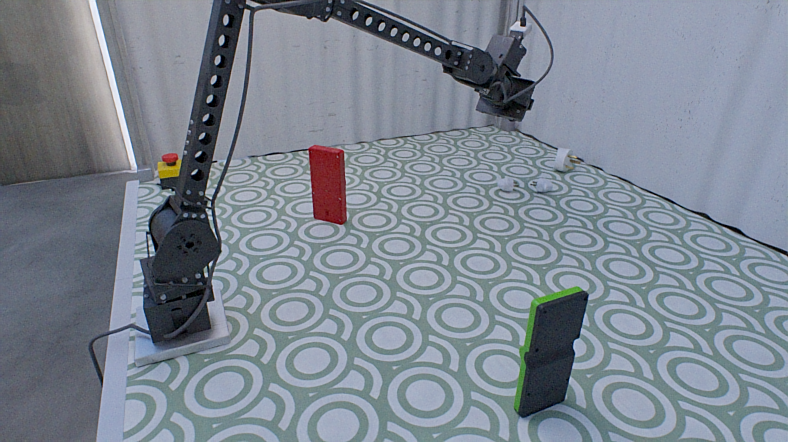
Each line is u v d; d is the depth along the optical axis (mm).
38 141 3011
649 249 1026
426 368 716
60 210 2743
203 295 733
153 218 728
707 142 1126
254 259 975
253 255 989
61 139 3058
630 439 613
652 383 696
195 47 1311
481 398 668
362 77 1540
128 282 907
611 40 1322
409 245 1030
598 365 726
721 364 730
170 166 1271
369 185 1308
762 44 998
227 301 854
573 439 612
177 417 635
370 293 878
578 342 769
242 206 1188
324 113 1534
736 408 658
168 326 731
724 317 829
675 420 639
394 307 843
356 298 865
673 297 877
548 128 1612
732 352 754
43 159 3062
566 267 961
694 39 1115
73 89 2976
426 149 1569
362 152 1538
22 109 2910
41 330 1852
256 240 1042
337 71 1502
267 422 630
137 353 714
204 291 758
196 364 719
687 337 783
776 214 1024
